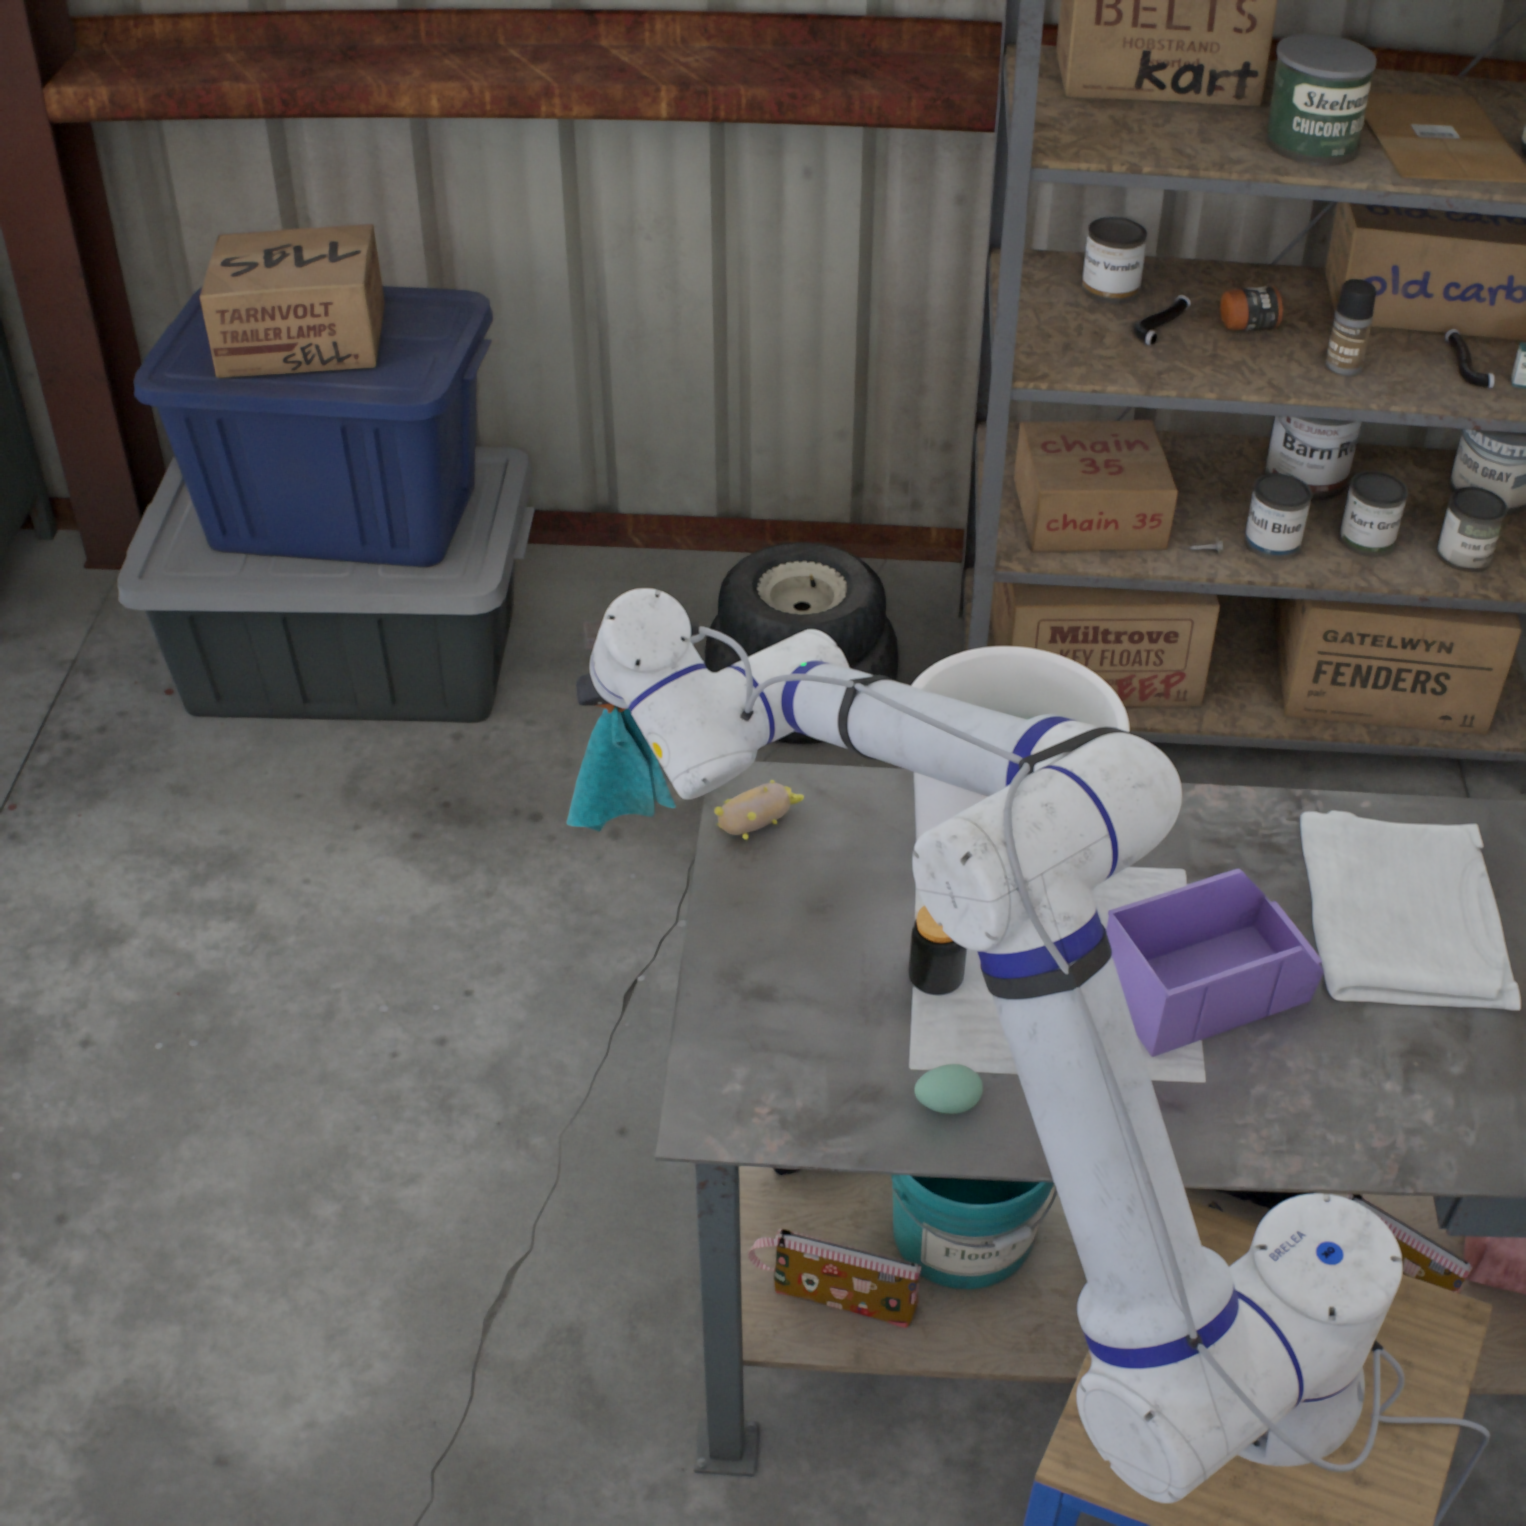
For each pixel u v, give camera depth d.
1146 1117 1.810
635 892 3.712
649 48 3.679
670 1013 3.499
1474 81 3.362
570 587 4.385
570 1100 3.356
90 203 3.985
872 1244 2.894
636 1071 3.403
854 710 2.119
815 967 2.467
